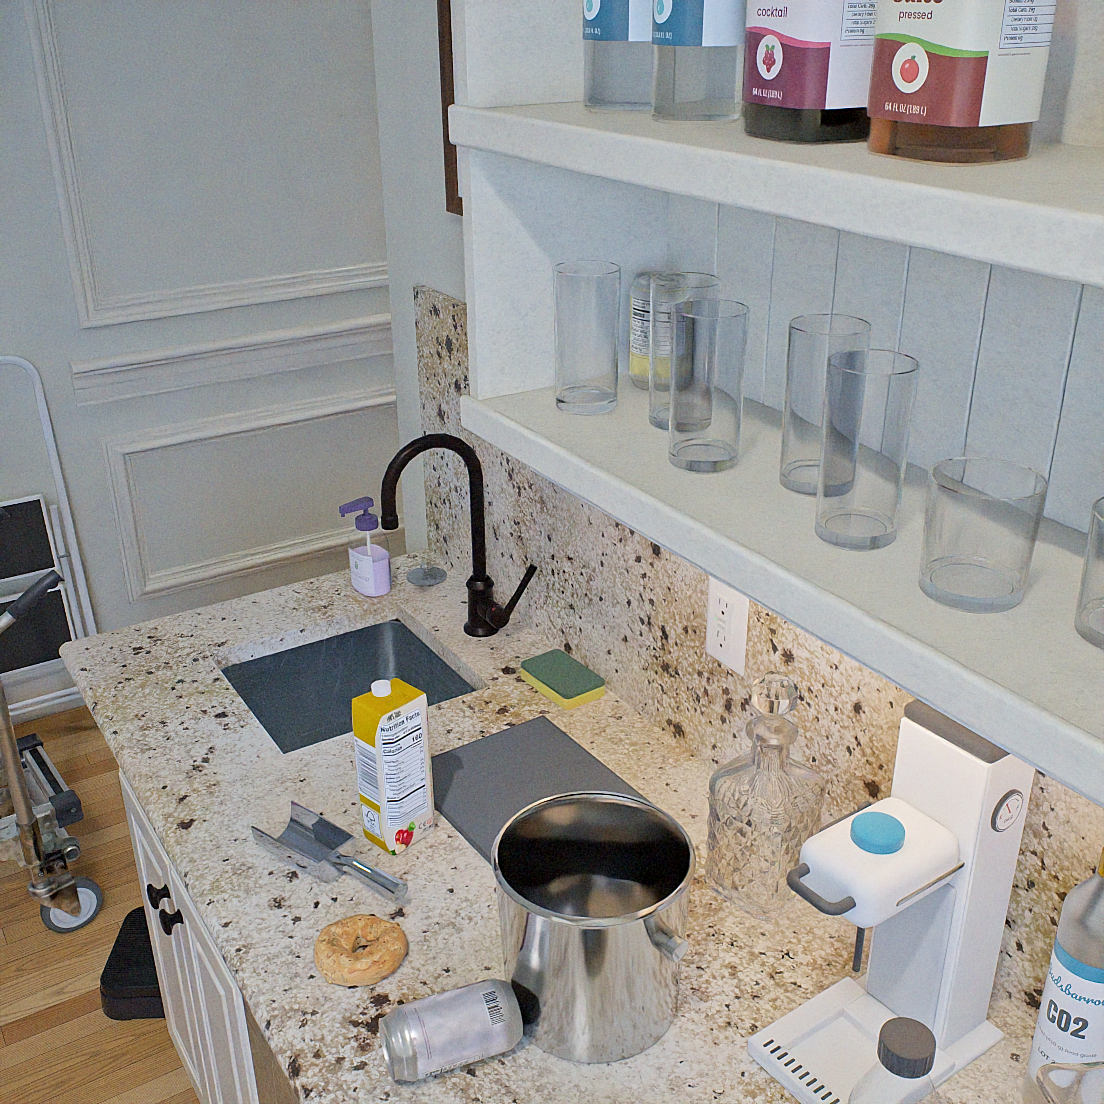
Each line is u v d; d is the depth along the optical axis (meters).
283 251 3.263
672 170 0.941
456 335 1.865
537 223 1.297
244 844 1.424
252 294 3.244
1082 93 0.924
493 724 1.648
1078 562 0.966
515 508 1.835
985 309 1.045
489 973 1.238
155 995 2.356
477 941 1.279
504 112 1.179
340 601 1.972
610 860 1.240
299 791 1.515
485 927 1.298
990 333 1.046
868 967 1.179
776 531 1.023
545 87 1.245
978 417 1.078
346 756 1.582
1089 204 0.704
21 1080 2.253
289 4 3.044
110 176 2.966
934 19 0.809
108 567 3.319
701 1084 1.114
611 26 1.121
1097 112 0.917
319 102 3.171
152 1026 2.367
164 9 2.897
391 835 1.387
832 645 0.930
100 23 2.835
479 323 1.303
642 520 1.092
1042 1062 1.050
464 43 1.185
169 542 3.388
